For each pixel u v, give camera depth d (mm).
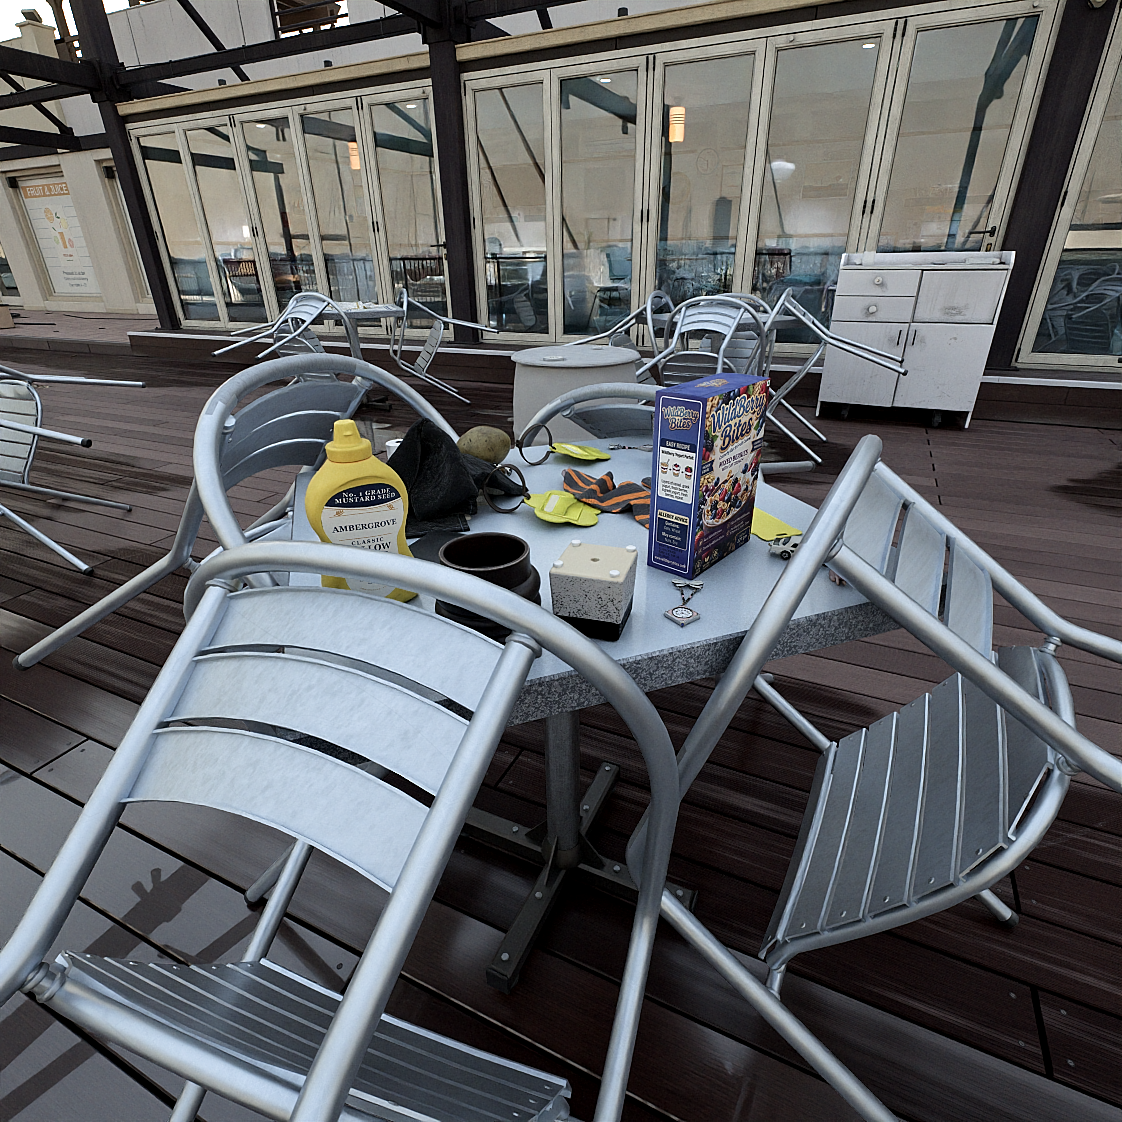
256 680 502
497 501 922
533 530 823
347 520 584
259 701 490
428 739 458
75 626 1050
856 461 645
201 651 545
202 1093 748
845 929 709
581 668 488
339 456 565
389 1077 531
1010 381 4150
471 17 5057
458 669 485
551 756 1037
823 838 880
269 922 832
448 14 5024
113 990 438
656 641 583
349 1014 364
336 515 578
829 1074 738
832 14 4144
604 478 905
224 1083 376
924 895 646
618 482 992
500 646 488
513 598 481
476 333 6186
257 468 1008
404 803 434
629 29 4625
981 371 3821
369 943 386
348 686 481
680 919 768
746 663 569
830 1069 739
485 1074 620
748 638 572
